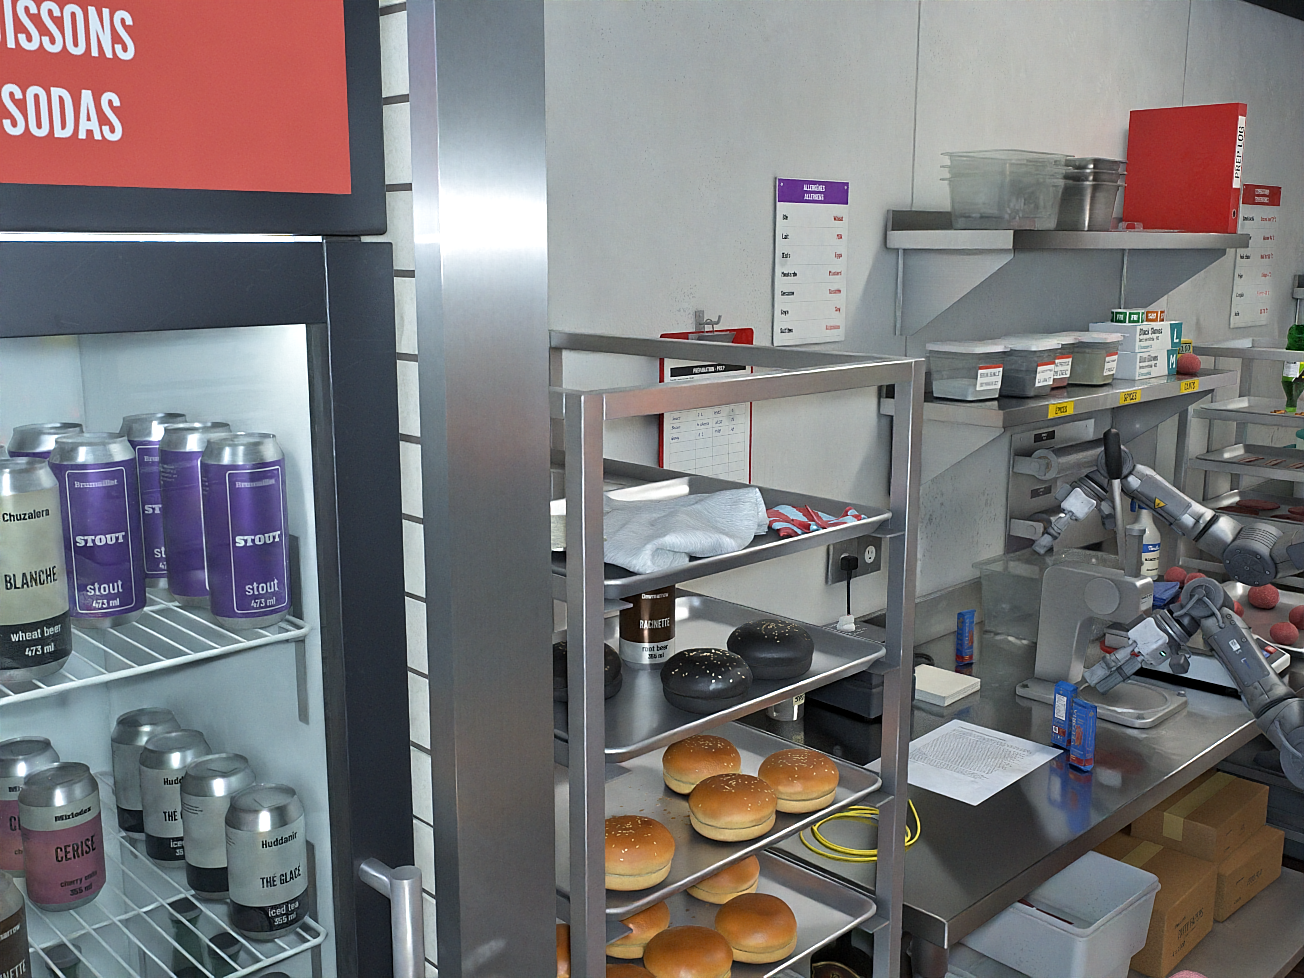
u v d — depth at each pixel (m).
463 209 0.950
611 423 2.045
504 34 0.955
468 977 1.057
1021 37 2.738
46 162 0.796
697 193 2.111
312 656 1.078
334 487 0.964
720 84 2.114
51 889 1.126
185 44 0.846
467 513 0.991
